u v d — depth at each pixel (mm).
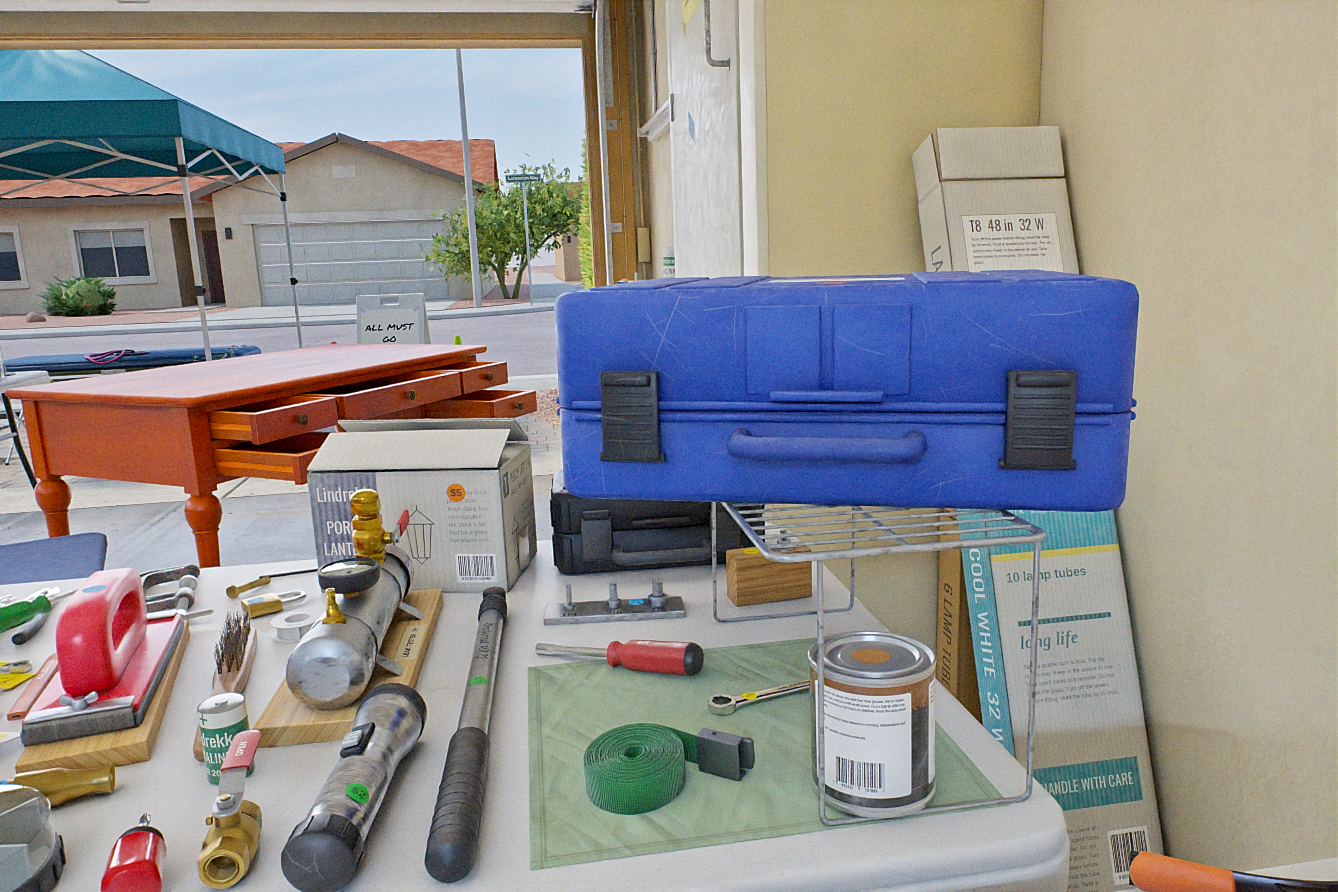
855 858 589
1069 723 1368
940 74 1536
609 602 997
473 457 1064
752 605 1015
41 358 7019
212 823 589
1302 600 1099
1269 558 1144
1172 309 1286
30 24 3891
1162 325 1308
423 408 3687
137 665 830
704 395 687
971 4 1522
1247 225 1143
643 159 4401
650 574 1125
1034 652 624
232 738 696
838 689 619
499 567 1074
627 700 807
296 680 758
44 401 3004
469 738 693
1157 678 1371
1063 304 623
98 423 2914
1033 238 1471
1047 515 1409
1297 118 1060
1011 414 633
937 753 706
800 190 1536
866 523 1671
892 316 646
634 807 640
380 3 3889
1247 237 1145
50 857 591
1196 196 1226
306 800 676
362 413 3092
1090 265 1465
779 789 666
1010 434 635
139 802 681
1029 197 1479
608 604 999
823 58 1501
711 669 861
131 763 733
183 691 858
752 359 672
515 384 8410
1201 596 1267
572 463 721
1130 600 1422
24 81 5520
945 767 686
